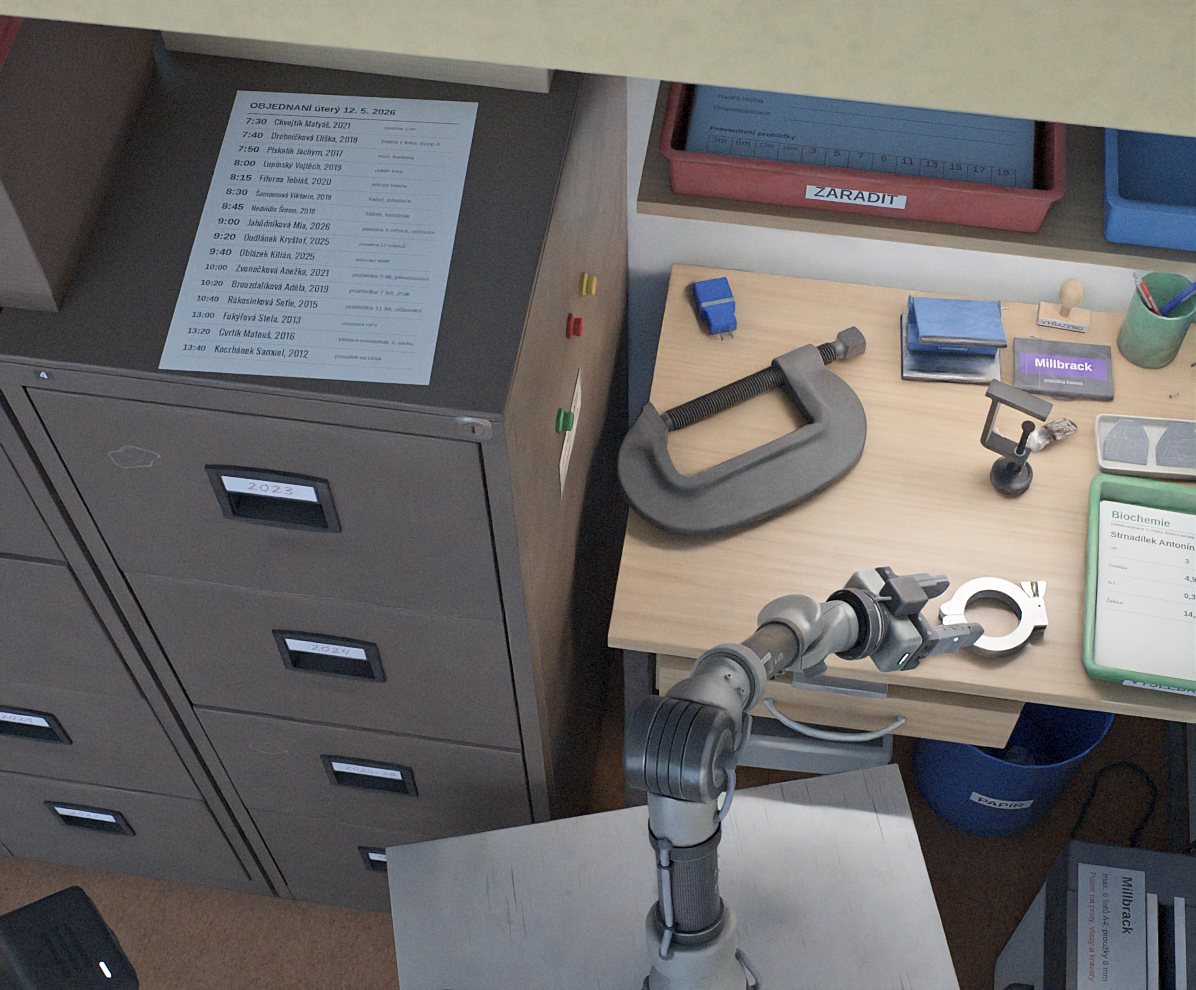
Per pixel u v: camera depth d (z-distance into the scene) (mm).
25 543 1564
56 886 2408
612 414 2112
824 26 485
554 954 1724
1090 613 1754
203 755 1958
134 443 1376
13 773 2114
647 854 1782
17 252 1247
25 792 2165
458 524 1409
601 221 1739
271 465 1373
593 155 1607
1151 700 1738
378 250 1351
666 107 1544
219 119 1430
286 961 2350
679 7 487
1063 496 1872
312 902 2396
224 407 1311
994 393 1766
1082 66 483
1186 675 1747
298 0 506
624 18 494
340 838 2134
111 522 1499
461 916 1745
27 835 2320
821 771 2334
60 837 2304
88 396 1326
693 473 1889
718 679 1356
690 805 1307
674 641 1775
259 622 1633
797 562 1827
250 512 1447
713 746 1275
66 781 2108
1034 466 1894
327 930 2375
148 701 1851
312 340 1302
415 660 1653
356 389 1278
